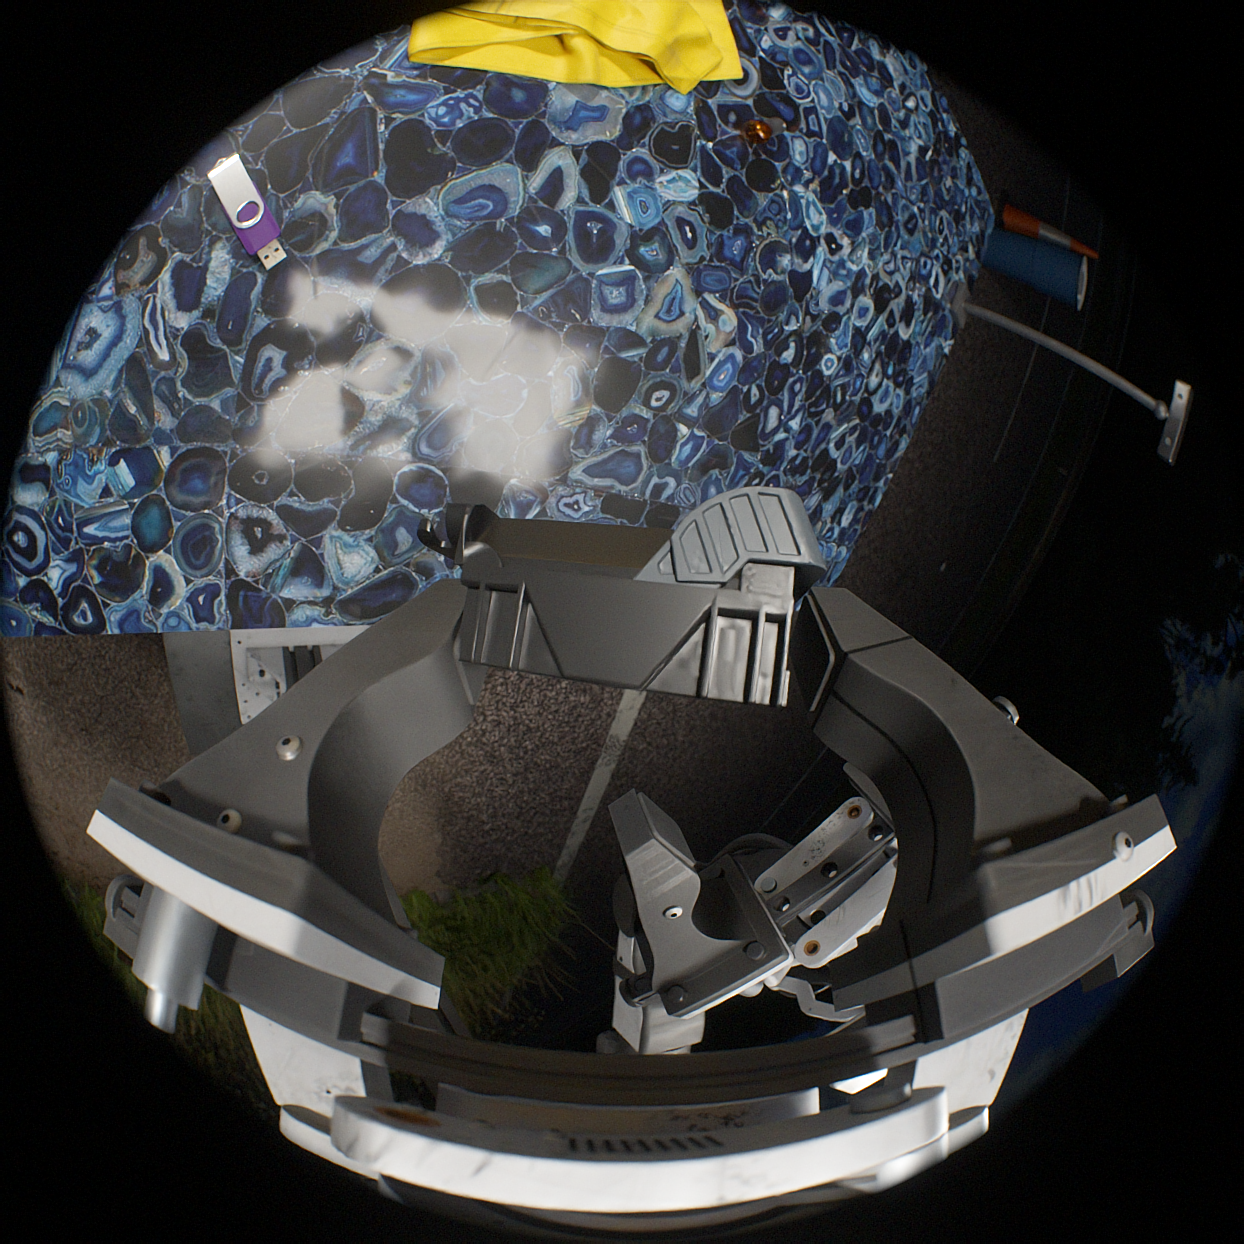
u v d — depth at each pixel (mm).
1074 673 15963
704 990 117
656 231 254
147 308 110
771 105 209
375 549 284
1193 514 9818
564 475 341
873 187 306
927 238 393
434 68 111
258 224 122
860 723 78
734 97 195
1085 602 16366
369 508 265
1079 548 13204
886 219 343
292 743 55
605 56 142
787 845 277
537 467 323
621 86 165
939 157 308
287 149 105
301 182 125
